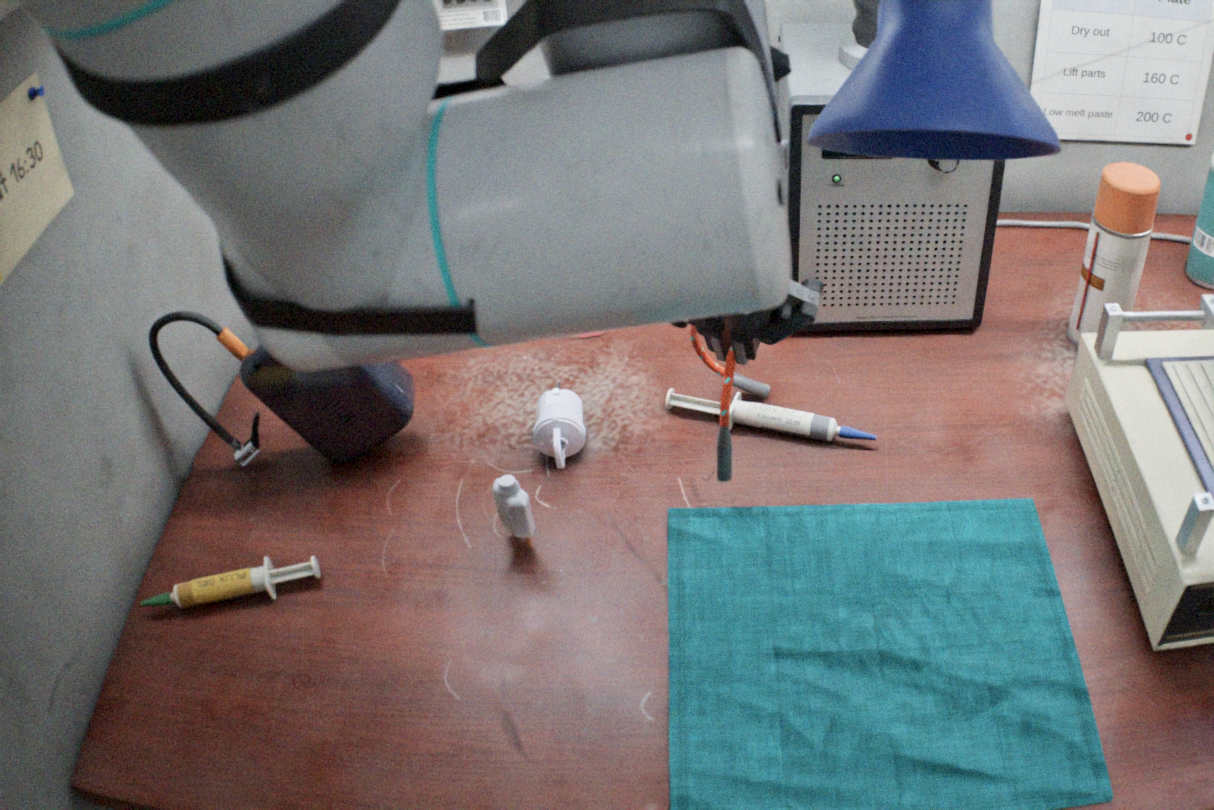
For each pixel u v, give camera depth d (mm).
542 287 343
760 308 372
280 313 333
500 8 867
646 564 683
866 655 621
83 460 579
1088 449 746
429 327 350
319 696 577
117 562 611
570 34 368
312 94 241
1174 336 758
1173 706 579
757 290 354
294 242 287
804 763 557
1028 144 519
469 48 927
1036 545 695
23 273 511
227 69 214
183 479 730
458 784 536
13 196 495
